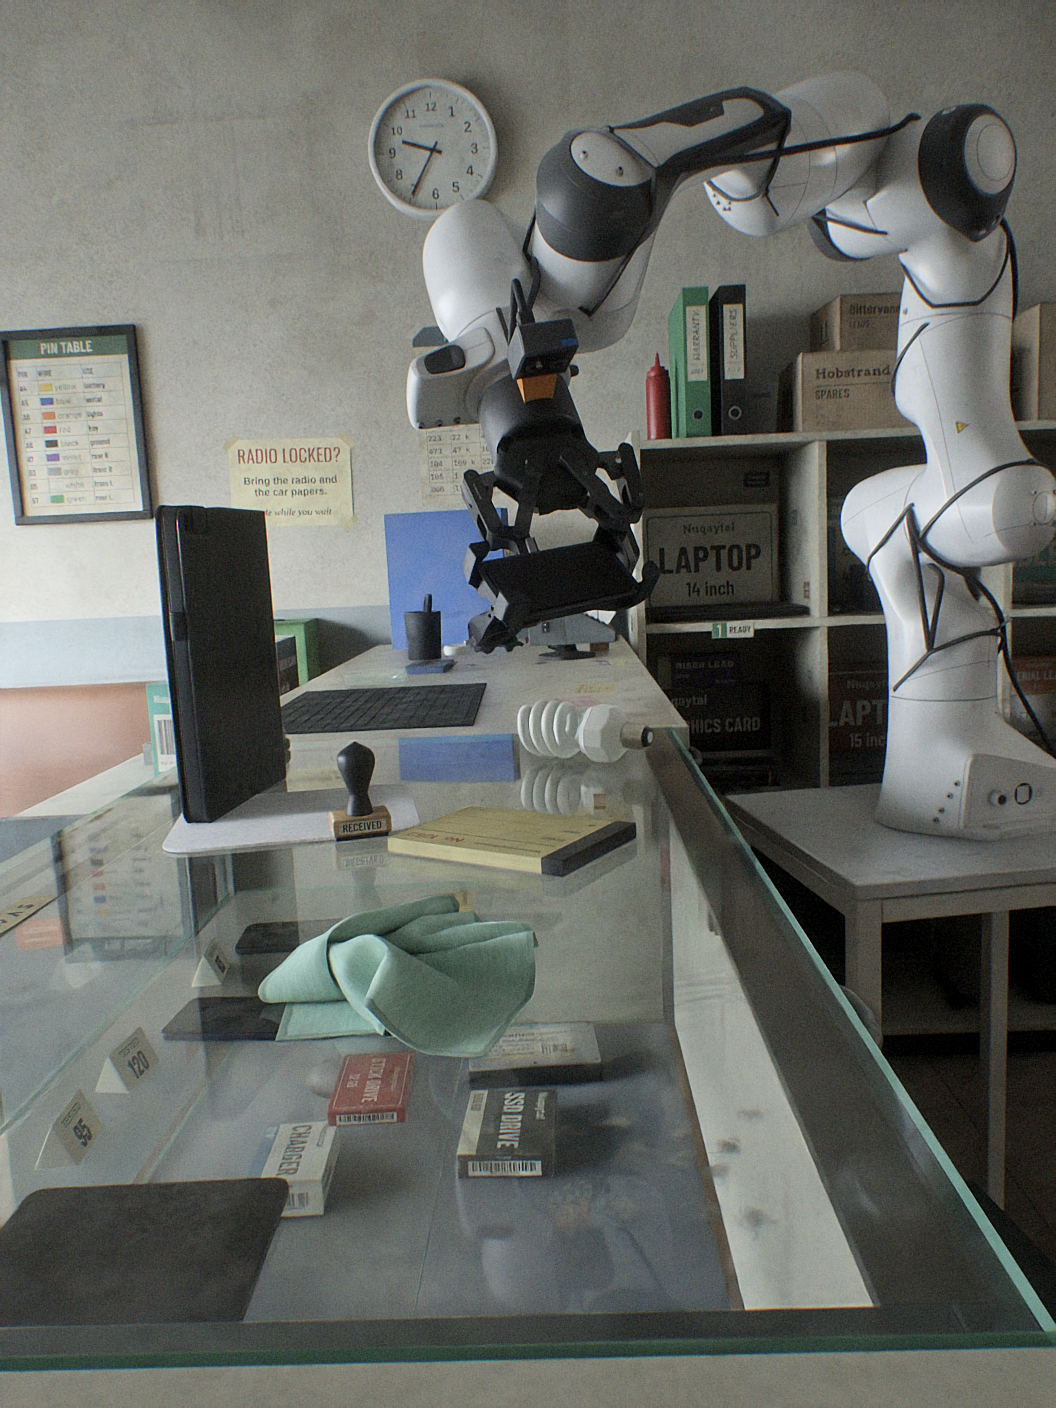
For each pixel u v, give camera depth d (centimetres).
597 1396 27.3
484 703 154.8
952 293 106.2
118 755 256.0
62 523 265.0
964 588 116.7
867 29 245.0
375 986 48.3
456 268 84.9
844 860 104.9
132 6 248.2
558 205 79.2
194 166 252.9
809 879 108.6
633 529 222.2
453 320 85.2
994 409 106.4
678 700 259.1
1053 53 244.8
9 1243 61.8
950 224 100.5
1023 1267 122.9
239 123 251.3
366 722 138.9
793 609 230.6
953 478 105.5
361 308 256.6
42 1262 59.9
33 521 264.2
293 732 135.0
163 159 252.9
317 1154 99.1
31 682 271.7
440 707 150.0
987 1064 142.4
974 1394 26.8
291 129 251.2
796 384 228.4
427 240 88.3
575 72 247.9
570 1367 28.4
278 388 259.8
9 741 256.6
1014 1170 195.8
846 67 246.3
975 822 111.4
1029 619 260.7
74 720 257.1
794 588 245.3
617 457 83.1
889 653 116.4
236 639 95.5
